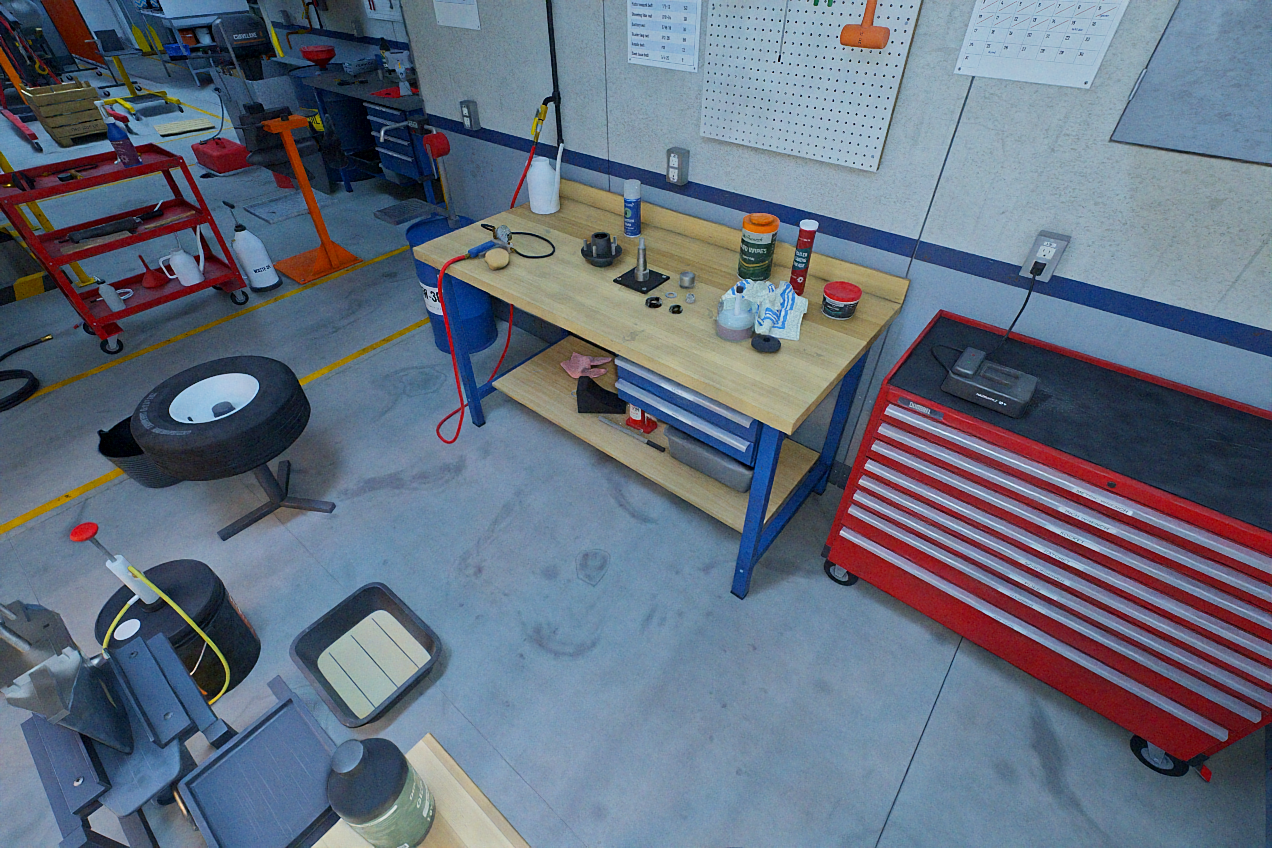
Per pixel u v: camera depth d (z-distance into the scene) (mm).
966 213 1603
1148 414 1394
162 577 1707
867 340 1672
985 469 1404
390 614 2008
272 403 1979
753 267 1905
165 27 10764
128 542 2261
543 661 1880
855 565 1887
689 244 2177
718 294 1886
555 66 2212
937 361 1568
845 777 1618
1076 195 1428
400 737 1710
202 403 2095
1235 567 1175
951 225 1643
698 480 2208
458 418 2803
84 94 6288
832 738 1695
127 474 2541
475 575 2130
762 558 2173
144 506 2400
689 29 1833
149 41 10733
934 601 1747
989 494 1428
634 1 1903
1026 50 1347
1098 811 1550
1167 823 1528
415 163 4222
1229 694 1317
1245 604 1195
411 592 2079
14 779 1636
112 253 4258
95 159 3124
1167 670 1362
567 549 2213
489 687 1818
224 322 3503
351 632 1958
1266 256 1271
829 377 1540
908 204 1687
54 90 6428
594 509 2362
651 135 2132
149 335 3401
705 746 1682
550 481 2482
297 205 3850
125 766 1094
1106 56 1271
